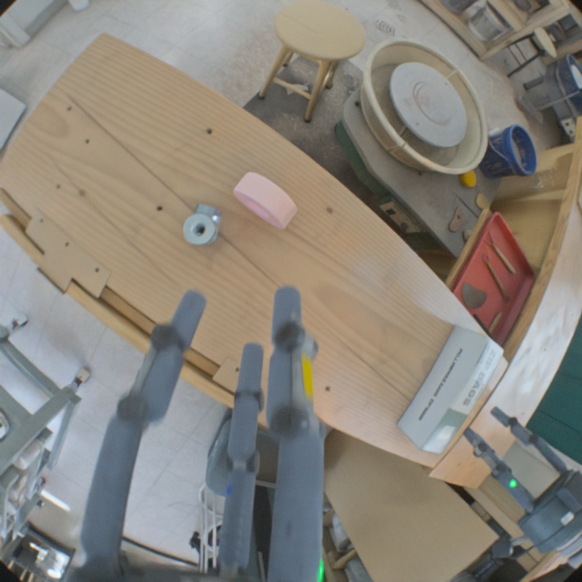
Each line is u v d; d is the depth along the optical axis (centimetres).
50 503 100.5
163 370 11.0
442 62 61.1
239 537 9.3
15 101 62.1
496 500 50.9
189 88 26.8
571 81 82.8
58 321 93.9
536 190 70.0
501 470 21.3
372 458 98.4
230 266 31.3
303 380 10.1
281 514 6.2
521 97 120.6
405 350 37.8
